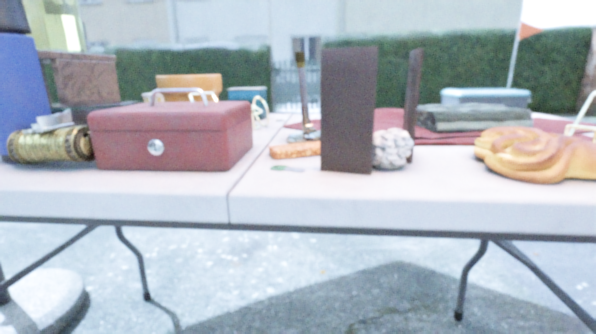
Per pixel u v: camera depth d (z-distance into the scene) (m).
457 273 1.367
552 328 1.069
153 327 1.104
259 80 6.486
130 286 1.320
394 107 6.354
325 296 1.241
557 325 1.082
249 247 1.600
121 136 0.428
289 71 6.645
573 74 5.859
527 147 0.381
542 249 1.536
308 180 0.391
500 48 5.873
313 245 1.608
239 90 0.880
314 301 1.215
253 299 1.232
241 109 0.487
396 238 1.661
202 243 1.645
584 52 5.729
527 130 0.428
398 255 1.508
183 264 1.466
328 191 0.354
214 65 6.505
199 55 6.482
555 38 5.727
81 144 0.434
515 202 0.326
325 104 0.401
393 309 1.167
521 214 0.328
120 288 1.309
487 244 0.931
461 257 1.483
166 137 0.421
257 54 6.333
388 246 1.586
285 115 0.989
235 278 1.360
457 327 1.081
